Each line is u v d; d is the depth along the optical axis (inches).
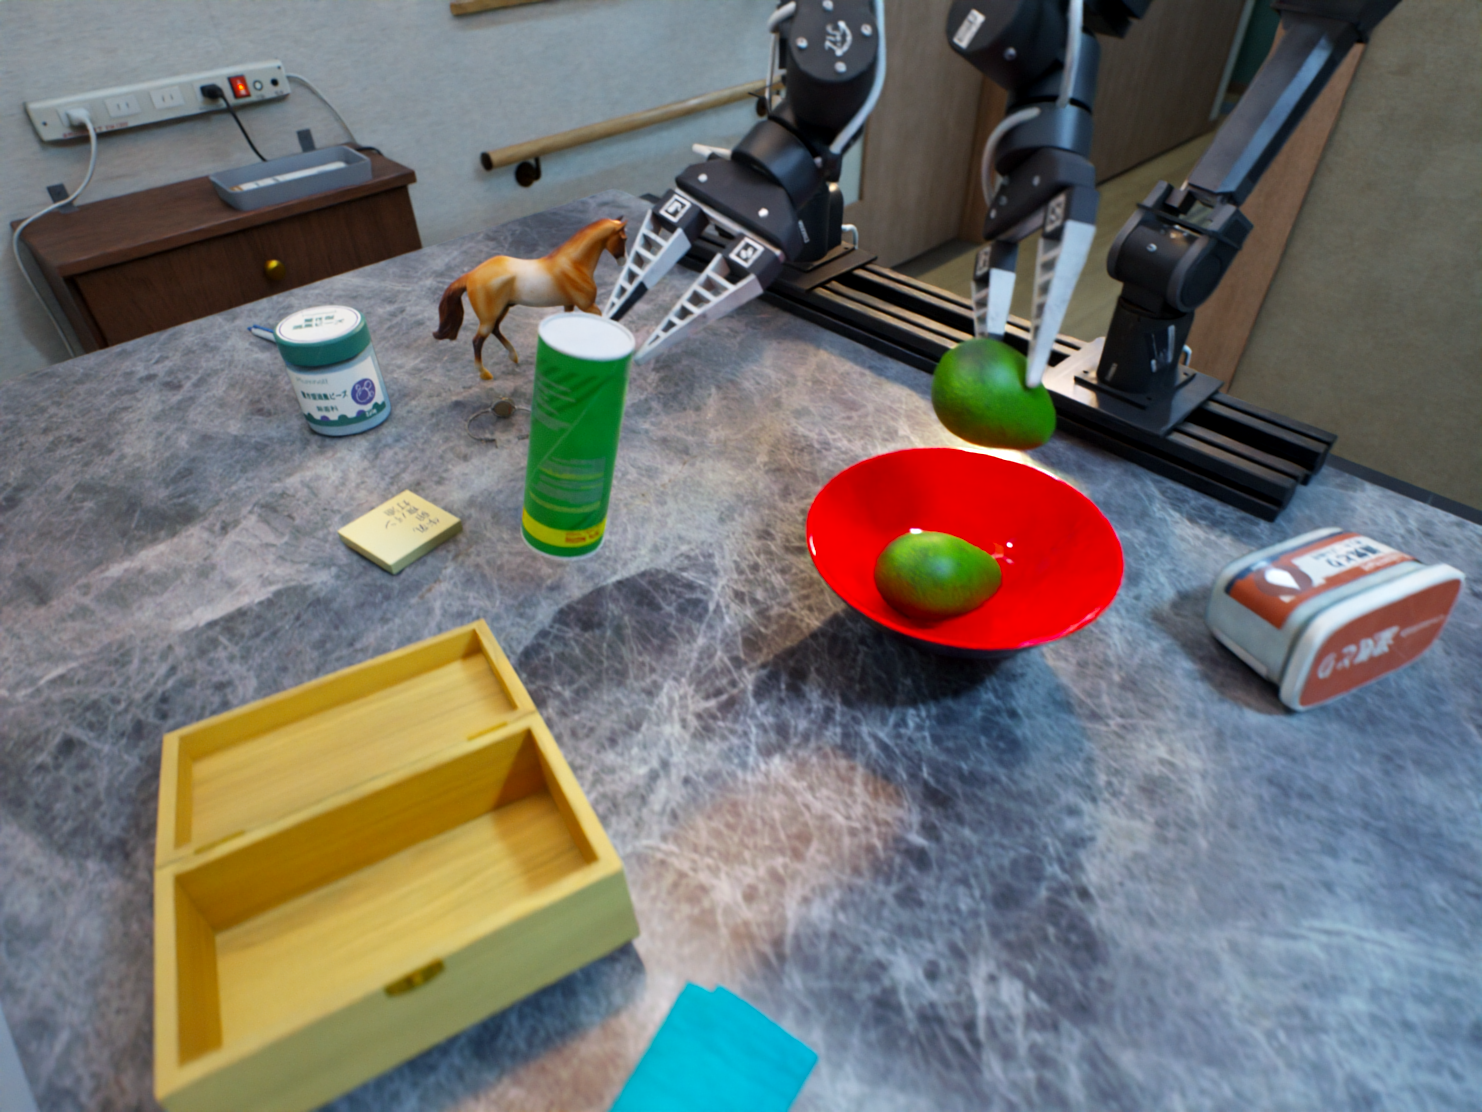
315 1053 16.54
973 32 22.54
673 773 23.87
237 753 23.98
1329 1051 18.59
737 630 27.84
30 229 53.04
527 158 73.42
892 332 39.98
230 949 19.98
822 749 24.43
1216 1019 19.08
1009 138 24.10
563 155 78.65
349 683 25.20
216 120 59.24
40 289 56.82
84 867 21.92
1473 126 54.52
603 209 54.88
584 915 18.50
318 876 20.97
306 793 22.17
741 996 19.51
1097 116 142.81
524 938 17.92
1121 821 22.69
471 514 32.30
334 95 63.54
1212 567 29.89
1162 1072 18.31
